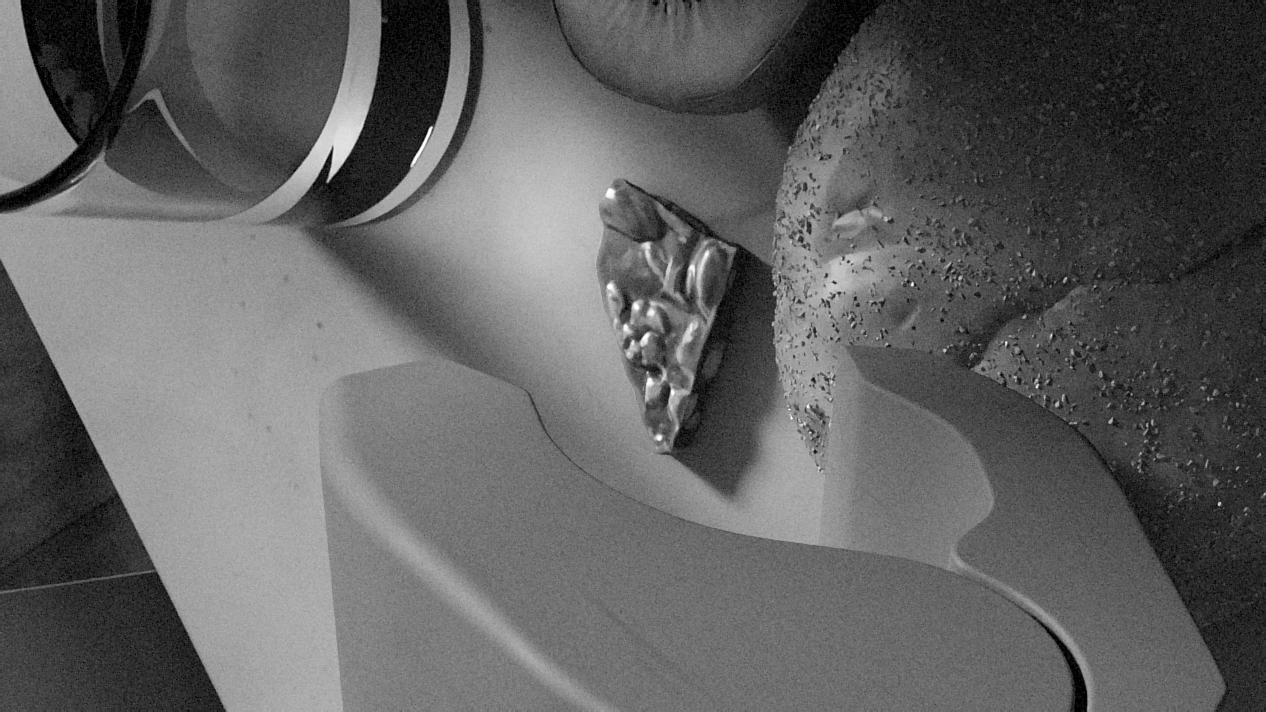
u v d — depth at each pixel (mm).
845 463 240
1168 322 246
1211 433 249
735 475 332
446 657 170
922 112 254
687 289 319
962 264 256
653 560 172
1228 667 303
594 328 337
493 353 346
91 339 383
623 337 325
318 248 357
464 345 349
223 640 386
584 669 156
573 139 331
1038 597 175
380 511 177
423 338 352
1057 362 252
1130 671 165
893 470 223
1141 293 246
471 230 343
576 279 336
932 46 253
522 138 335
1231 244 244
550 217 336
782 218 274
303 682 380
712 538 177
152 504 386
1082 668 165
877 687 158
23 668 382
